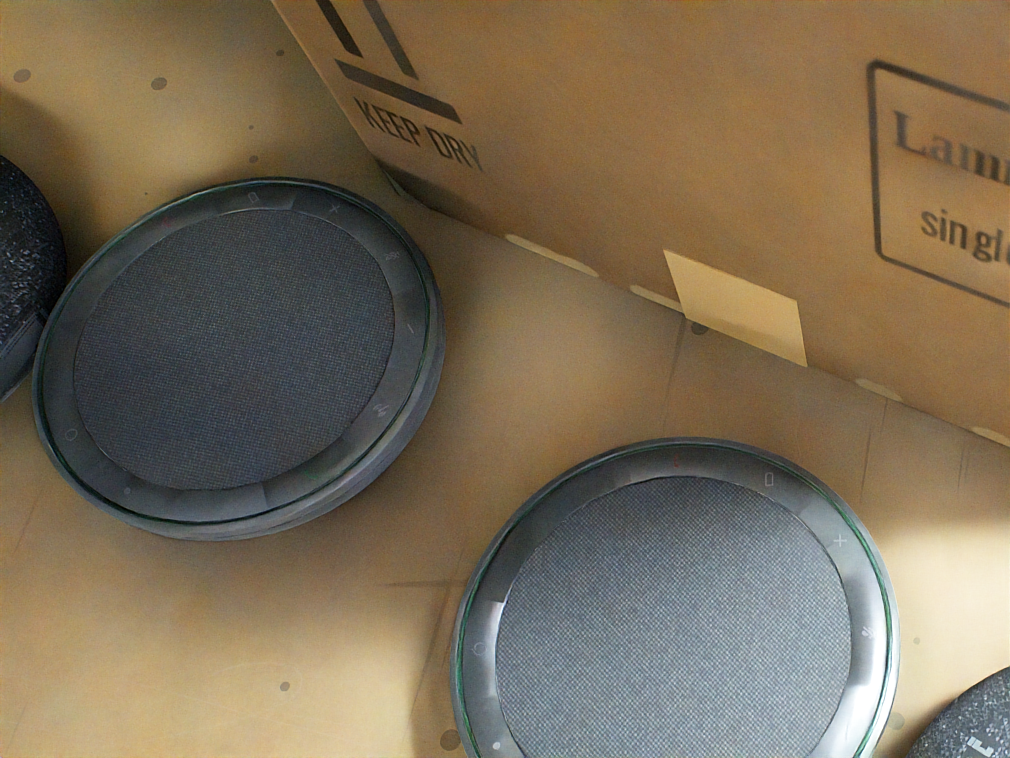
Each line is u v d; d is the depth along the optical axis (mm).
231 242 412
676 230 372
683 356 420
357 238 409
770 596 350
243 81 479
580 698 344
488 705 347
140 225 419
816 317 379
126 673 394
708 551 357
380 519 407
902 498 394
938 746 333
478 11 317
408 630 392
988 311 328
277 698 387
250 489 378
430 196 439
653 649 347
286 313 399
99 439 389
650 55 297
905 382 390
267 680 389
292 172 462
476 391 421
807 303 373
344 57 376
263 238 411
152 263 411
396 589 397
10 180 434
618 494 367
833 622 347
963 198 288
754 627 347
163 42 489
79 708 391
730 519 361
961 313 335
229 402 389
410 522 405
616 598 354
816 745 335
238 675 391
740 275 378
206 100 477
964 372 365
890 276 336
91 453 387
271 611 398
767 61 278
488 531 402
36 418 394
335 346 393
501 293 435
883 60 259
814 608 348
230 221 415
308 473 379
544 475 408
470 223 444
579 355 423
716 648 346
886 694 338
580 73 320
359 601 397
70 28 495
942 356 362
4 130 479
